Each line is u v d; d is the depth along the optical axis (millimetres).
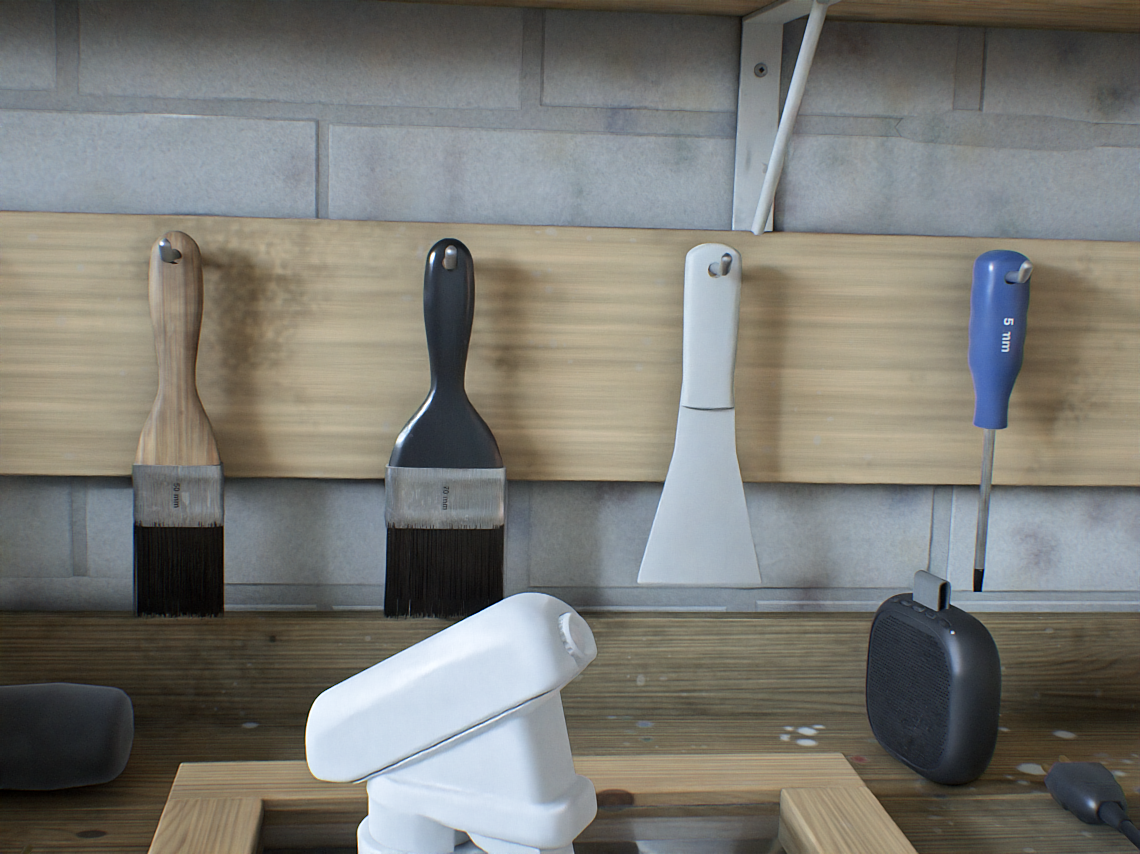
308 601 912
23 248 840
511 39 868
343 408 872
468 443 854
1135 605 964
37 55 844
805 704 931
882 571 943
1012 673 941
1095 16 818
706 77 882
